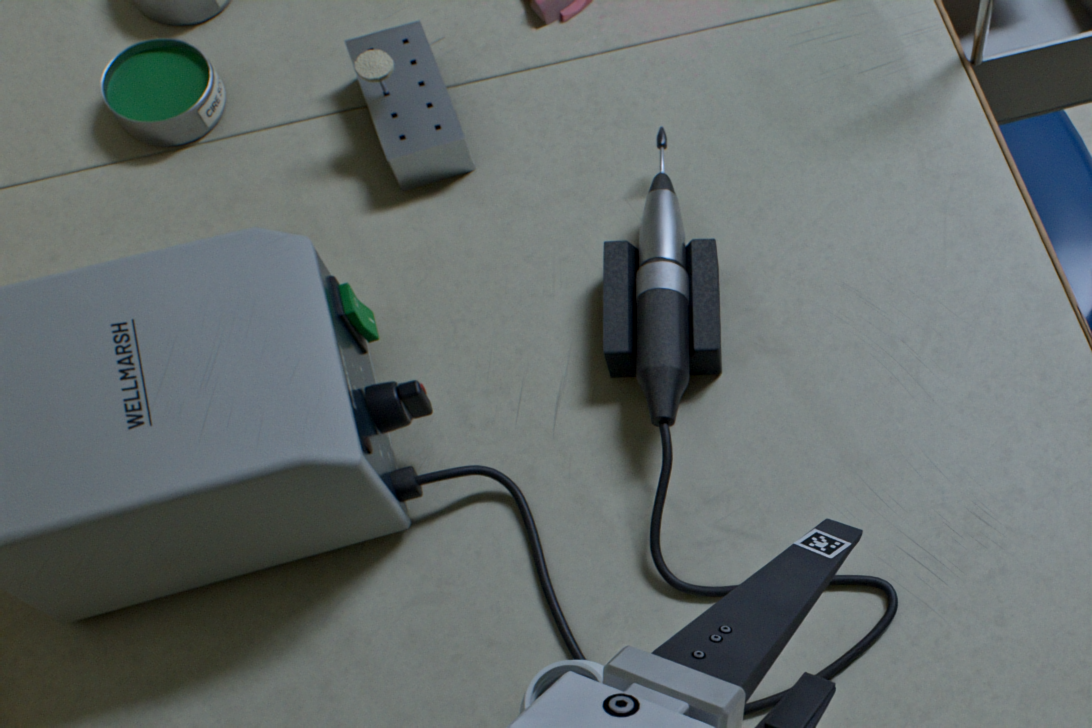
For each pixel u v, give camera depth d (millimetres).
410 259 668
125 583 566
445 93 674
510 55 717
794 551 357
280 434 527
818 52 728
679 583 607
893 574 620
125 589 571
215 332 541
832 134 709
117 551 539
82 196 672
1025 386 660
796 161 701
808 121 711
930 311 672
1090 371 664
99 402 528
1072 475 643
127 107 676
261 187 679
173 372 534
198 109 674
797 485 634
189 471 519
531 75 713
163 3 696
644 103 710
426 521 618
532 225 679
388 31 686
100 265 551
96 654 588
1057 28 833
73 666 586
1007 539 630
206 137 688
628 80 715
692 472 634
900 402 653
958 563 624
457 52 716
